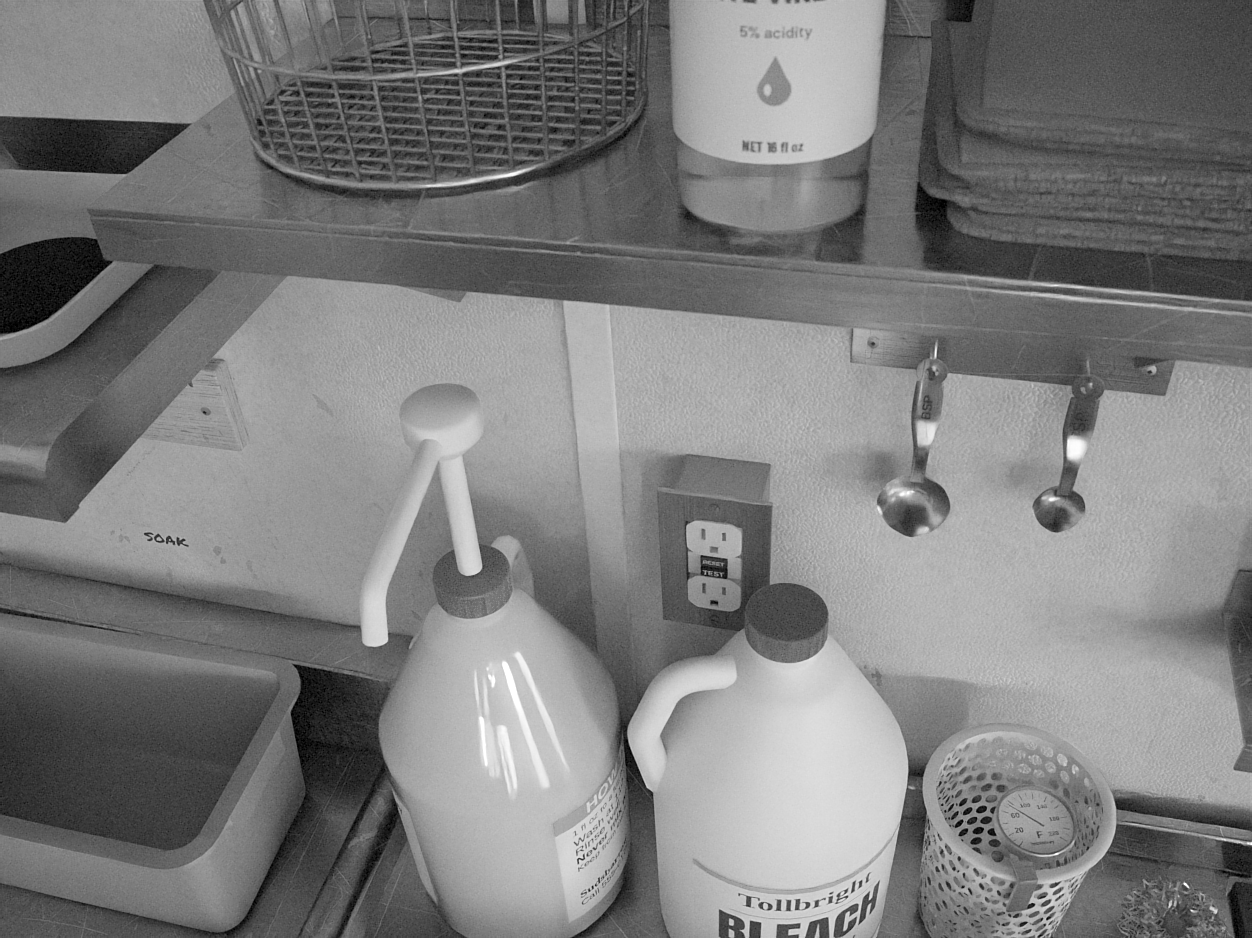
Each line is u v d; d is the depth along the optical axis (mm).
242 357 772
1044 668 764
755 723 626
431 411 573
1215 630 706
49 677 928
